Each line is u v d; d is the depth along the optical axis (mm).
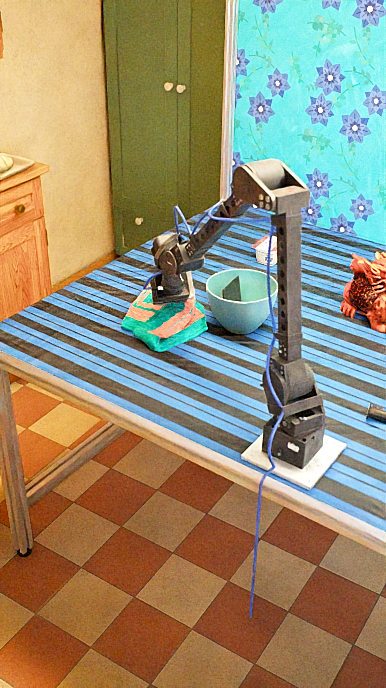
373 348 1896
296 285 1395
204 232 1605
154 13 3130
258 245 2267
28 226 2823
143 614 2157
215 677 1994
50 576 2267
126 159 3561
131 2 3165
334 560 2334
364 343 1915
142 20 3176
